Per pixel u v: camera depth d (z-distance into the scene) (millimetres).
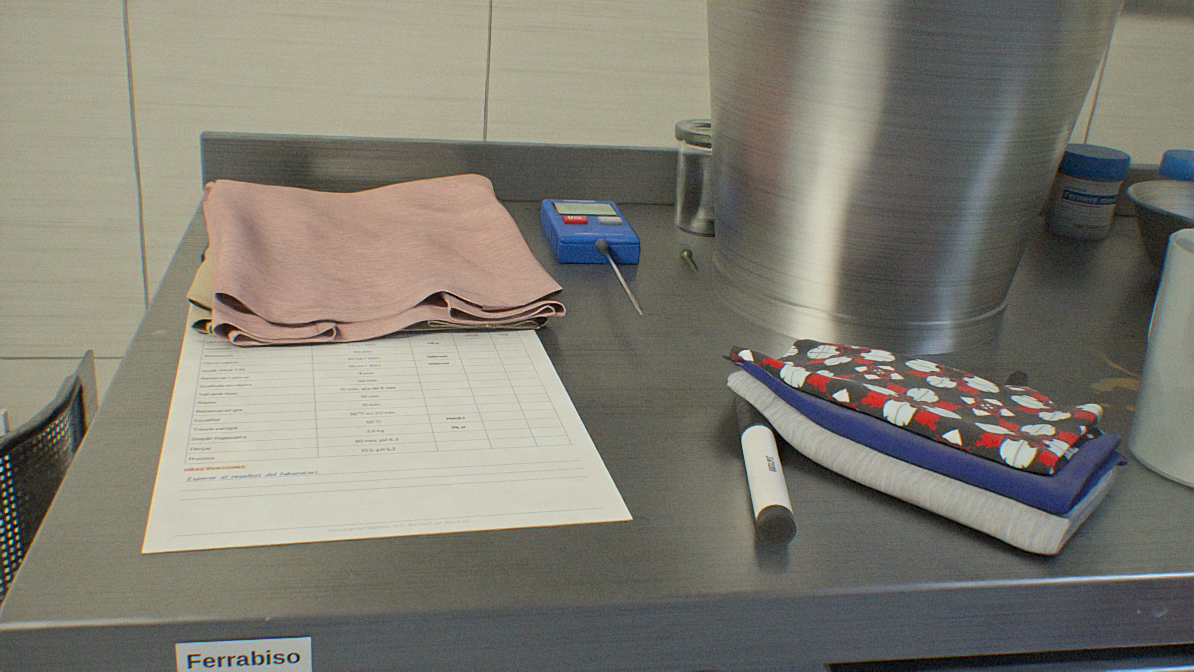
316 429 578
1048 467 530
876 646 499
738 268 772
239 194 817
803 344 690
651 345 718
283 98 958
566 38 981
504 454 569
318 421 587
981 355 745
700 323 760
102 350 1013
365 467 546
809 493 558
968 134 664
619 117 1016
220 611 438
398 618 449
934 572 501
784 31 671
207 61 936
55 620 425
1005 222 711
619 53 994
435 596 457
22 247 967
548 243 896
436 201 862
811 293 732
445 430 588
